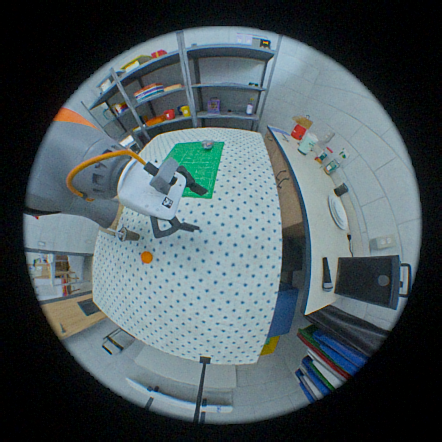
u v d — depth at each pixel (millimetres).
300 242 929
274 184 454
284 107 586
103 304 218
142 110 586
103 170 50
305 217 365
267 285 316
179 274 325
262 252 355
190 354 199
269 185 450
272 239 370
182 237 367
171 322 256
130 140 535
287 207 553
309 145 401
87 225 674
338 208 359
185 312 278
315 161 515
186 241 363
